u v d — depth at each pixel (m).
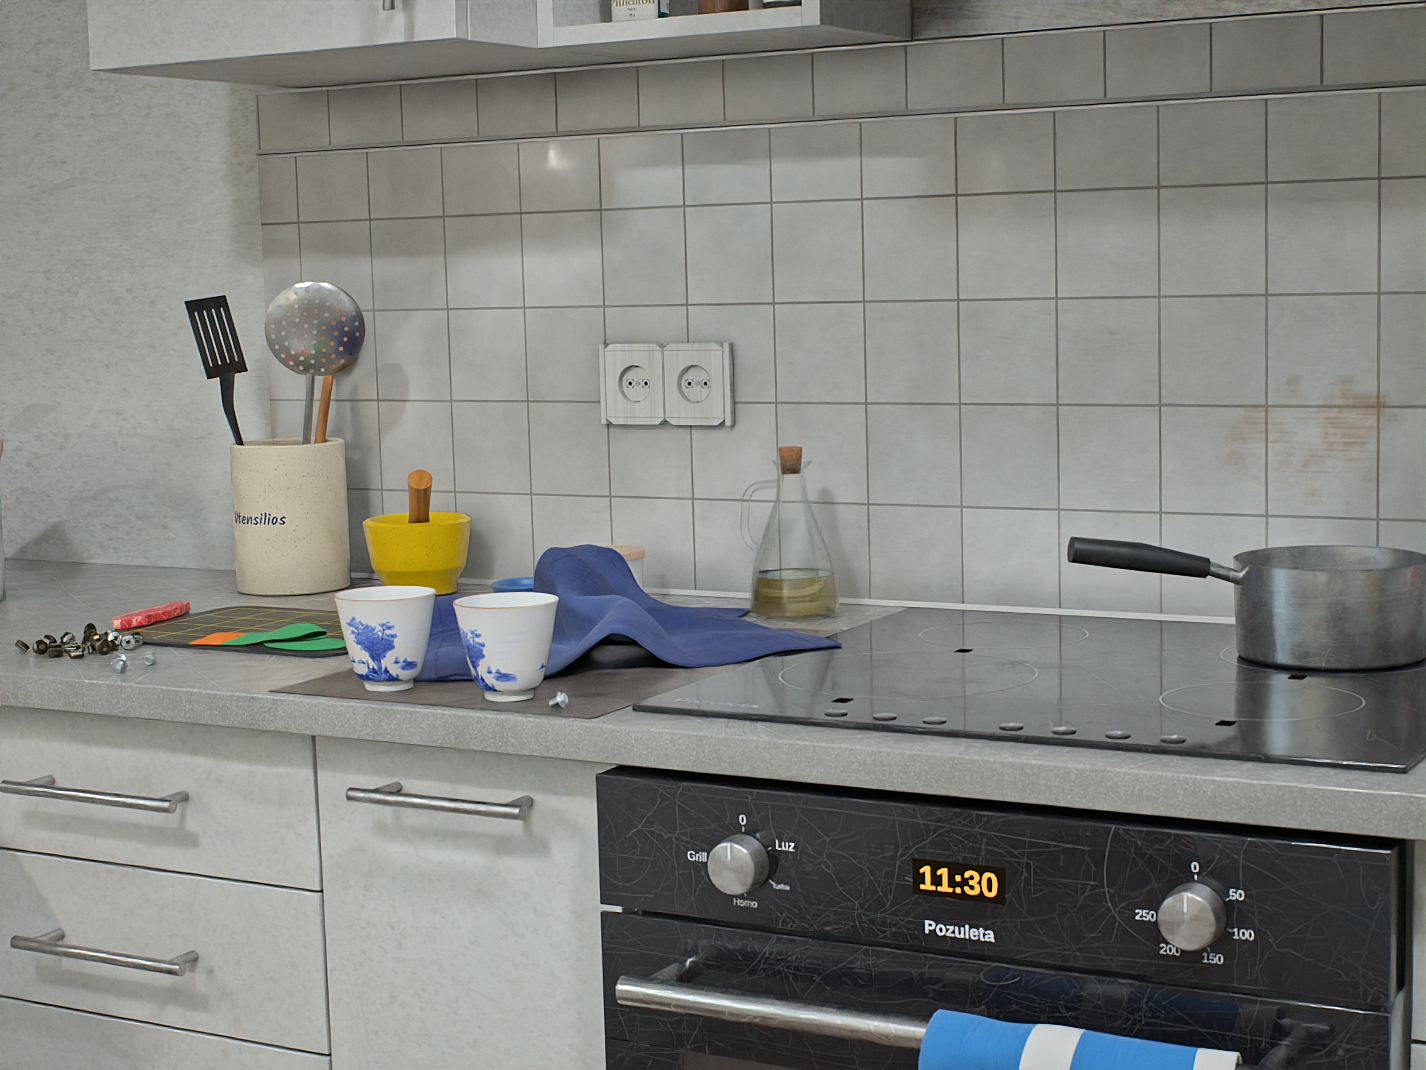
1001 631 2.081
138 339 2.745
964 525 2.244
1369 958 1.476
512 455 2.493
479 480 2.517
